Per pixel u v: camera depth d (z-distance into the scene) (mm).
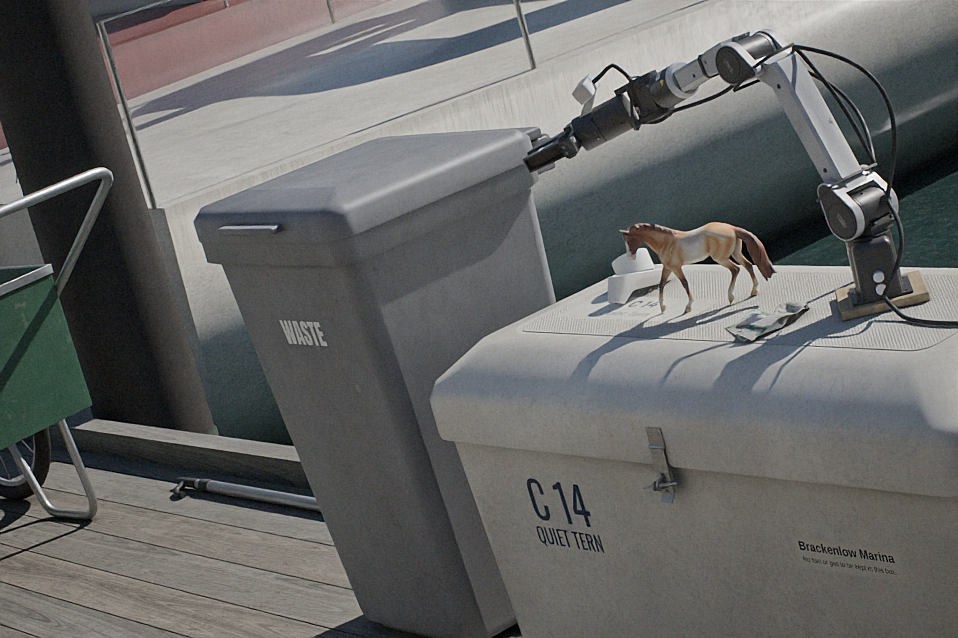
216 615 4523
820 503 3004
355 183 3770
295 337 3943
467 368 3573
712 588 3265
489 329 3906
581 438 3337
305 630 4305
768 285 3439
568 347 3427
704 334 3268
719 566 3231
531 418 3417
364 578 4139
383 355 3772
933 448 2775
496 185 3876
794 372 3018
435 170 3799
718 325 3295
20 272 5295
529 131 3967
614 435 3272
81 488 5745
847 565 3011
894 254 3158
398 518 3946
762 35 3224
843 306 3162
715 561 3234
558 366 3404
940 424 2777
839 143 3157
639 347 3312
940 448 2768
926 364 2868
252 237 3864
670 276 3620
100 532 5316
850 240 3153
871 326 3078
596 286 3747
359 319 3757
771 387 3035
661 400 3187
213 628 4452
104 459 5968
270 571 4709
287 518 5032
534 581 3623
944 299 3108
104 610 4739
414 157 3858
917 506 2859
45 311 5208
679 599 3339
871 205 3132
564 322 3555
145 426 5909
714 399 3106
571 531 3483
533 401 3409
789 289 3383
